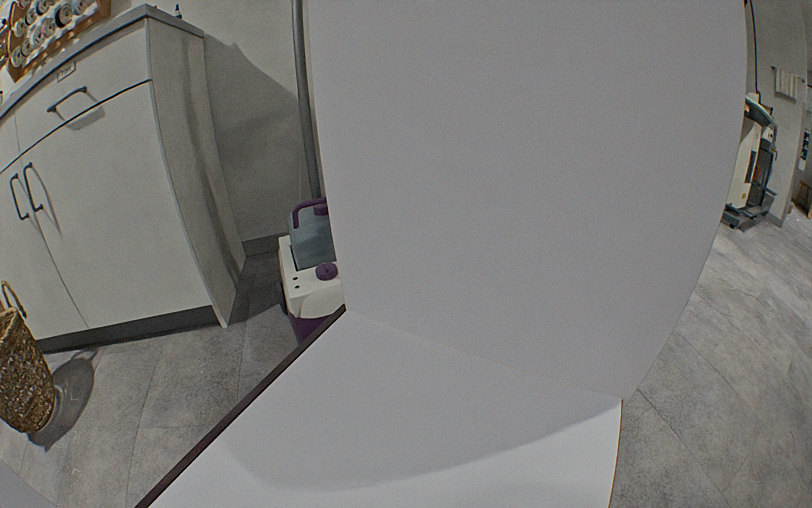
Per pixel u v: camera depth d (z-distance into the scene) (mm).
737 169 1319
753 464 307
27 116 271
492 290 391
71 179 436
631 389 351
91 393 539
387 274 468
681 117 190
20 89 209
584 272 317
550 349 389
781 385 431
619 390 362
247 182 1049
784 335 577
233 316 874
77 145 409
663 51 169
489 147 304
